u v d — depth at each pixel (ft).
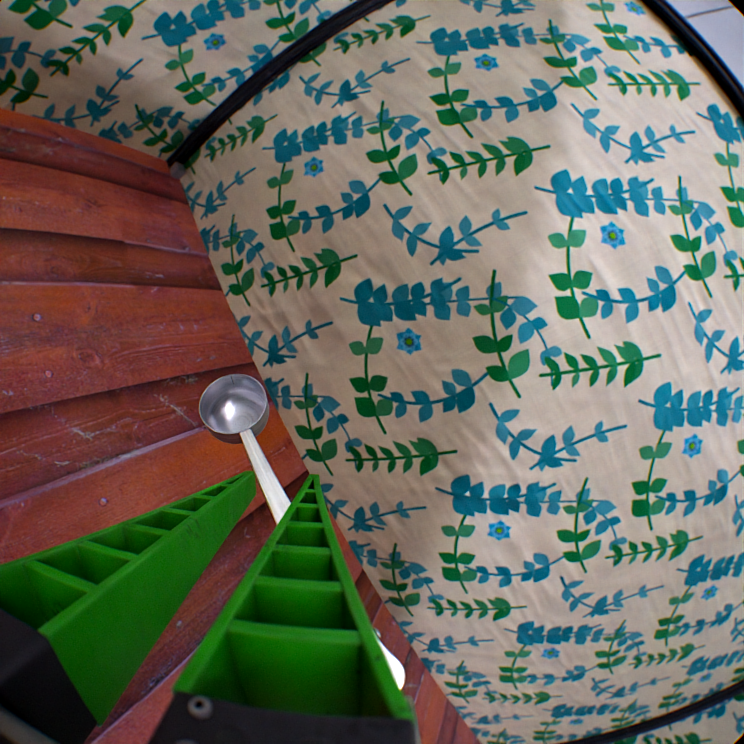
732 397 0.795
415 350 1.188
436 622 1.323
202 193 1.420
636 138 0.792
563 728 1.159
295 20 0.969
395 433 1.259
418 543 1.294
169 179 1.385
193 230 1.417
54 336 0.695
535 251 0.998
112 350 0.853
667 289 0.853
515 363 1.076
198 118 1.270
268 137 1.260
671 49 0.622
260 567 0.200
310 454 1.403
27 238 0.671
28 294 0.648
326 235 1.238
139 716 0.428
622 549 1.004
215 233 1.420
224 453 1.078
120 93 0.901
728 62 0.643
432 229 1.103
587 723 1.104
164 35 0.768
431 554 1.281
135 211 1.120
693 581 0.887
